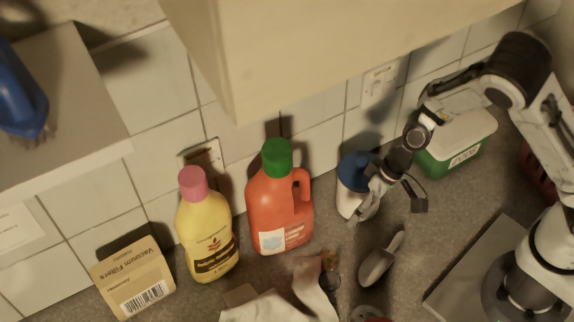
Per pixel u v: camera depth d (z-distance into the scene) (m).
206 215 0.945
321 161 1.186
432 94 0.787
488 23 1.119
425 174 1.224
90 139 0.600
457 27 0.604
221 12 0.440
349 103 1.086
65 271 1.034
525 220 1.167
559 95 0.634
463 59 1.169
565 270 0.880
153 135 0.893
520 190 1.202
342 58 0.549
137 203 0.994
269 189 0.971
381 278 1.109
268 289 1.101
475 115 1.178
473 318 1.050
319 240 1.150
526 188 1.204
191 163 0.972
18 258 0.947
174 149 0.940
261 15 0.462
